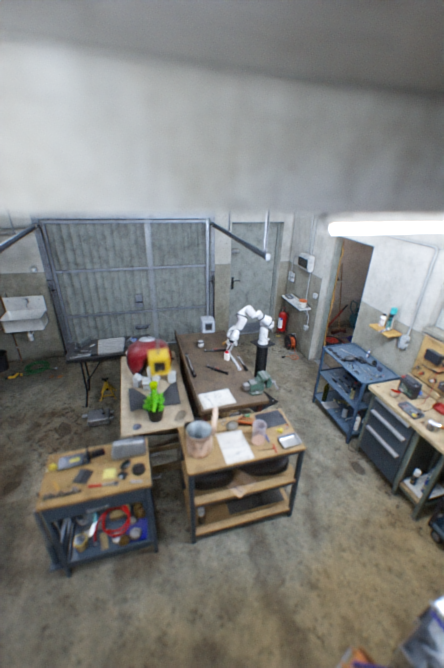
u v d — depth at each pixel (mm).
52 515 1983
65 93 710
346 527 2737
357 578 2392
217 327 5669
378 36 579
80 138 753
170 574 2374
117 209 844
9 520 2703
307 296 5019
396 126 956
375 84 864
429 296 2916
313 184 965
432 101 953
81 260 4516
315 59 692
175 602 2221
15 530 2630
